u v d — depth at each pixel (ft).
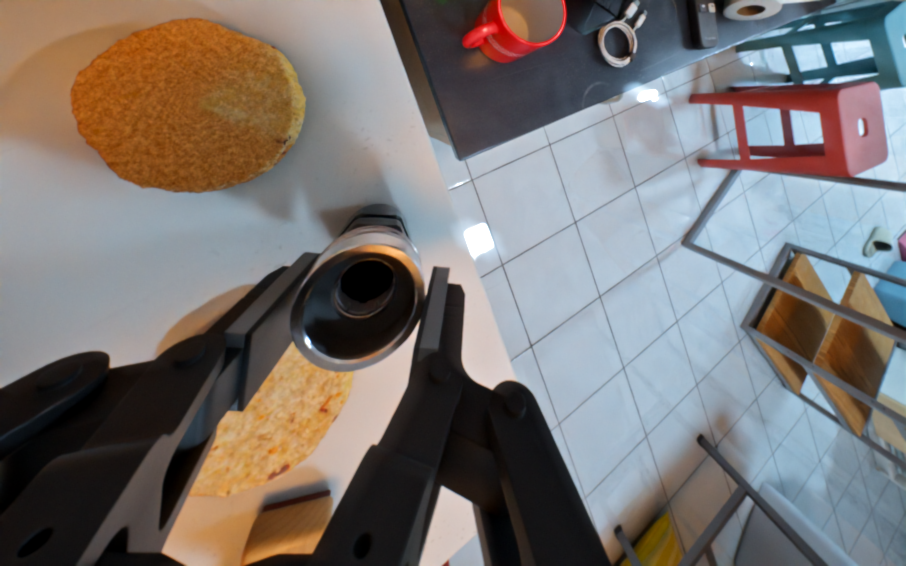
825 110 2.944
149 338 0.378
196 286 0.397
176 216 0.393
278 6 0.445
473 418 0.222
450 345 0.278
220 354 0.219
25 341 0.342
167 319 0.385
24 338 0.342
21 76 0.350
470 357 0.522
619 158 3.717
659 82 4.019
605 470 3.432
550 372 3.243
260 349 0.257
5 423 0.165
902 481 5.223
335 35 0.470
